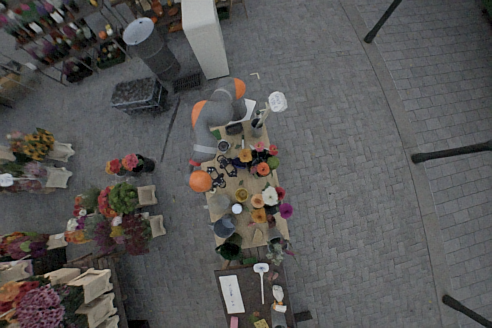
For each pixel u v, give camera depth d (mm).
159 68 1882
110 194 1590
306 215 1815
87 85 2327
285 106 753
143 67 2251
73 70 2222
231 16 2122
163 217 1940
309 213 1815
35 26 1595
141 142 2083
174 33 2289
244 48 2139
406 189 1740
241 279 1033
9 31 1588
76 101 2305
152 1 1908
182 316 1764
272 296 1002
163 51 1723
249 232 1127
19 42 1678
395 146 1815
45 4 1499
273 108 785
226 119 725
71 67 2290
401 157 1792
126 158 1585
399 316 1558
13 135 1719
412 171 1759
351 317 1610
